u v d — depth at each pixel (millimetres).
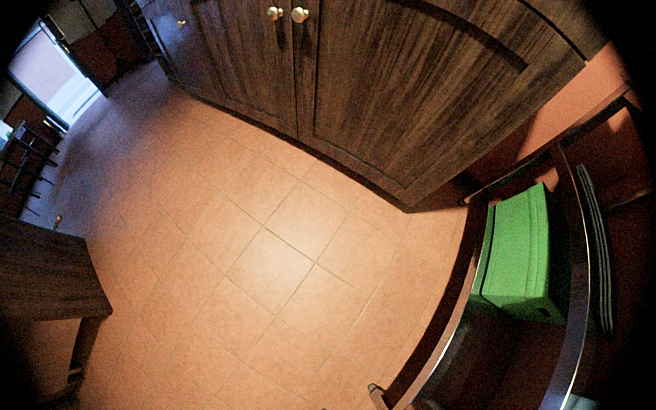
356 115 412
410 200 554
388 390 427
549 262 184
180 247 578
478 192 574
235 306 525
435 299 560
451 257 622
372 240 634
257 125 804
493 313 340
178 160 718
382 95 319
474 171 646
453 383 268
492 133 212
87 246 506
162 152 735
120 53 1060
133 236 568
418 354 481
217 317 503
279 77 415
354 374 457
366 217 664
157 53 689
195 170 700
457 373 280
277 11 208
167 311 483
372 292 568
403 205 691
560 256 224
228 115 832
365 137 462
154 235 582
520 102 133
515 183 503
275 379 438
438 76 210
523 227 309
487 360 283
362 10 173
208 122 812
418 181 460
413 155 407
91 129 864
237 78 508
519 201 356
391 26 178
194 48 417
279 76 411
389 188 577
